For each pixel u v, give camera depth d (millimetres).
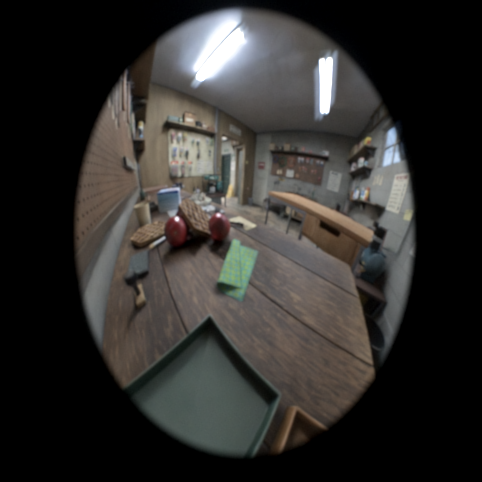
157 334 127
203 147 2510
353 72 578
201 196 792
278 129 3379
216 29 561
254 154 4431
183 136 1991
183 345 116
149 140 1452
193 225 335
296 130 3051
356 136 1793
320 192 3101
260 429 55
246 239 433
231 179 5877
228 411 71
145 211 398
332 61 626
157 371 81
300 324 173
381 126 752
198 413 64
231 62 1054
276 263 327
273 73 1186
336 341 133
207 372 104
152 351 104
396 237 518
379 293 566
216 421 61
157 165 1756
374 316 567
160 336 126
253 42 731
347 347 118
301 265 324
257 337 157
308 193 3406
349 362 97
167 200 606
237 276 265
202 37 625
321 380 92
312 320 177
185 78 1231
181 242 319
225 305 203
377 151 935
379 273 576
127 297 152
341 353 113
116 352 74
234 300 215
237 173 5756
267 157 4128
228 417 66
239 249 359
